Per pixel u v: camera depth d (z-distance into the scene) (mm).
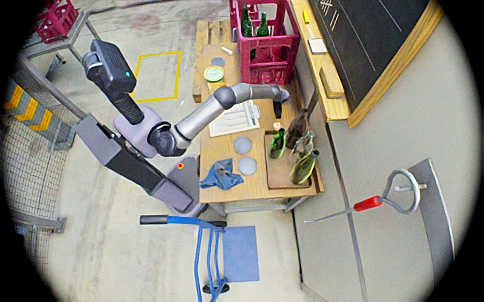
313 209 1157
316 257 1134
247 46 1012
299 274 1542
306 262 1342
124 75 558
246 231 1686
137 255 1627
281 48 1280
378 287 553
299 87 1218
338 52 703
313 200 1149
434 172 366
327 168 929
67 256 1613
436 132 361
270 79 1310
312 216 1181
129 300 1481
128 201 1818
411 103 422
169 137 789
